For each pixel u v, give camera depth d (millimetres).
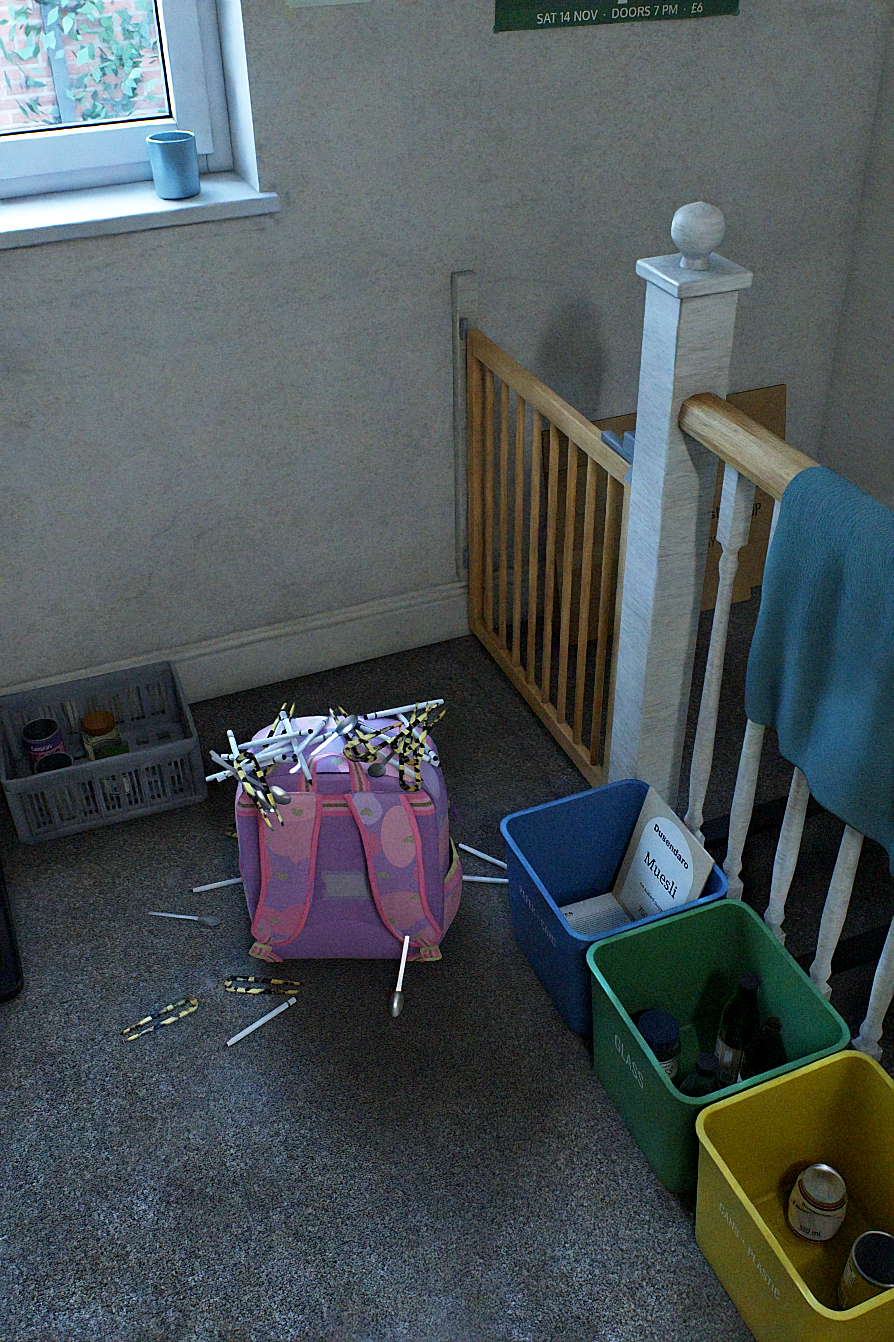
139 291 2146
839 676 1475
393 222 2253
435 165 2225
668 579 1841
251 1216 1694
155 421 2287
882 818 1481
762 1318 1496
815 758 1559
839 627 1457
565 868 2084
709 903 1817
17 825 2259
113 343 2178
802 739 1584
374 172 2189
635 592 1899
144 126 2140
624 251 2468
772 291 2660
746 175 2479
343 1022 1959
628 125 2324
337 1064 1895
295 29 2010
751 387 2782
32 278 2066
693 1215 1683
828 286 2709
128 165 2184
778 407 2818
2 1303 1599
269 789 1792
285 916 1952
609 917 2083
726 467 1629
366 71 2089
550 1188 1720
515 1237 1663
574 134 2293
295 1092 1855
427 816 1862
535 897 1897
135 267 2121
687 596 1875
